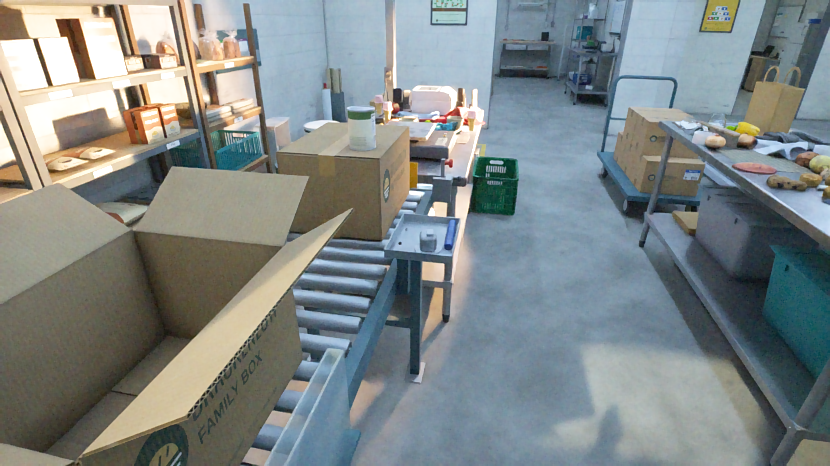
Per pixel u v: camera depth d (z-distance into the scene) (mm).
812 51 6642
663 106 5455
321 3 5641
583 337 2086
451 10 5439
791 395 1444
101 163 2179
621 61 5319
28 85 1813
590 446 1549
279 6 4607
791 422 1347
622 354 1980
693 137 2136
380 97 2886
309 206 1257
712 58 6808
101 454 385
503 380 1834
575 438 1579
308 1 5267
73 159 2093
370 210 1224
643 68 5313
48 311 625
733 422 1640
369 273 1136
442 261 961
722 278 2111
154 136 2536
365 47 5838
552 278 2560
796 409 1390
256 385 657
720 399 1742
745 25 6532
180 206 787
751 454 1516
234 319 472
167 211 784
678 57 5188
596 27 9355
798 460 1492
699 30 6679
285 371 754
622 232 3121
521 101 8041
